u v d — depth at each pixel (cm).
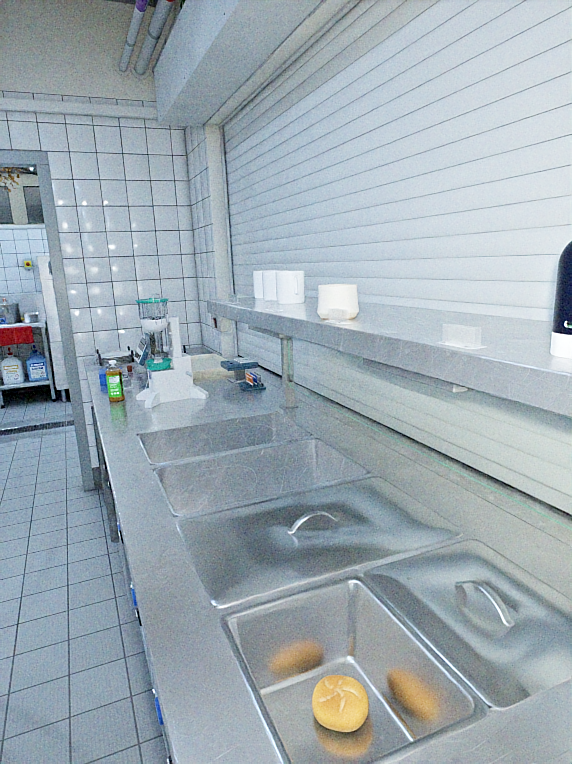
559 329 59.1
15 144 292.2
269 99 221.3
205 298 331.6
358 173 166.1
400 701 79.3
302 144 198.8
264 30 171.8
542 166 103.4
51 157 300.3
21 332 553.1
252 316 138.2
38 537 289.0
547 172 102.7
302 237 209.3
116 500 125.8
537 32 100.5
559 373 52.5
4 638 210.2
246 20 164.1
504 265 115.5
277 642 85.9
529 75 103.4
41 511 320.2
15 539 288.0
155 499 125.3
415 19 131.9
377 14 145.6
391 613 81.3
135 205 323.0
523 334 76.6
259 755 59.1
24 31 283.2
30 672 191.7
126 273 329.1
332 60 170.9
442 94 126.4
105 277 324.8
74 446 435.8
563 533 102.3
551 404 53.8
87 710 174.1
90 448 342.7
